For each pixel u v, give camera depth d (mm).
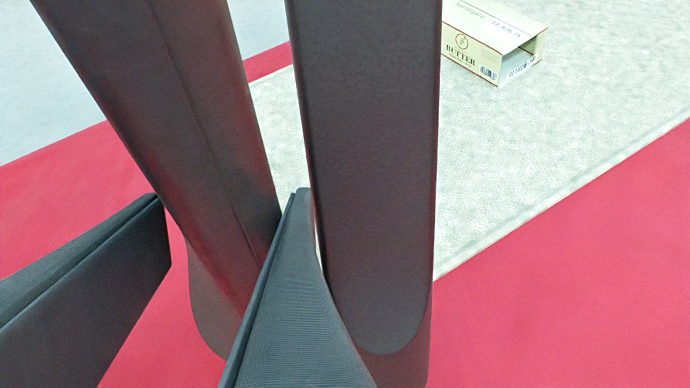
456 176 489
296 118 550
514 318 405
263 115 557
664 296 407
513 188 476
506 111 537
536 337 395
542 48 570
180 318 423
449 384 378
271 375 54
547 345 390
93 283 90
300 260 82
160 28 51
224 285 121
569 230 450
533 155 499
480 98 551
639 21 615
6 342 67
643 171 484
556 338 393
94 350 89
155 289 118
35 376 72
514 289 420
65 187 518
